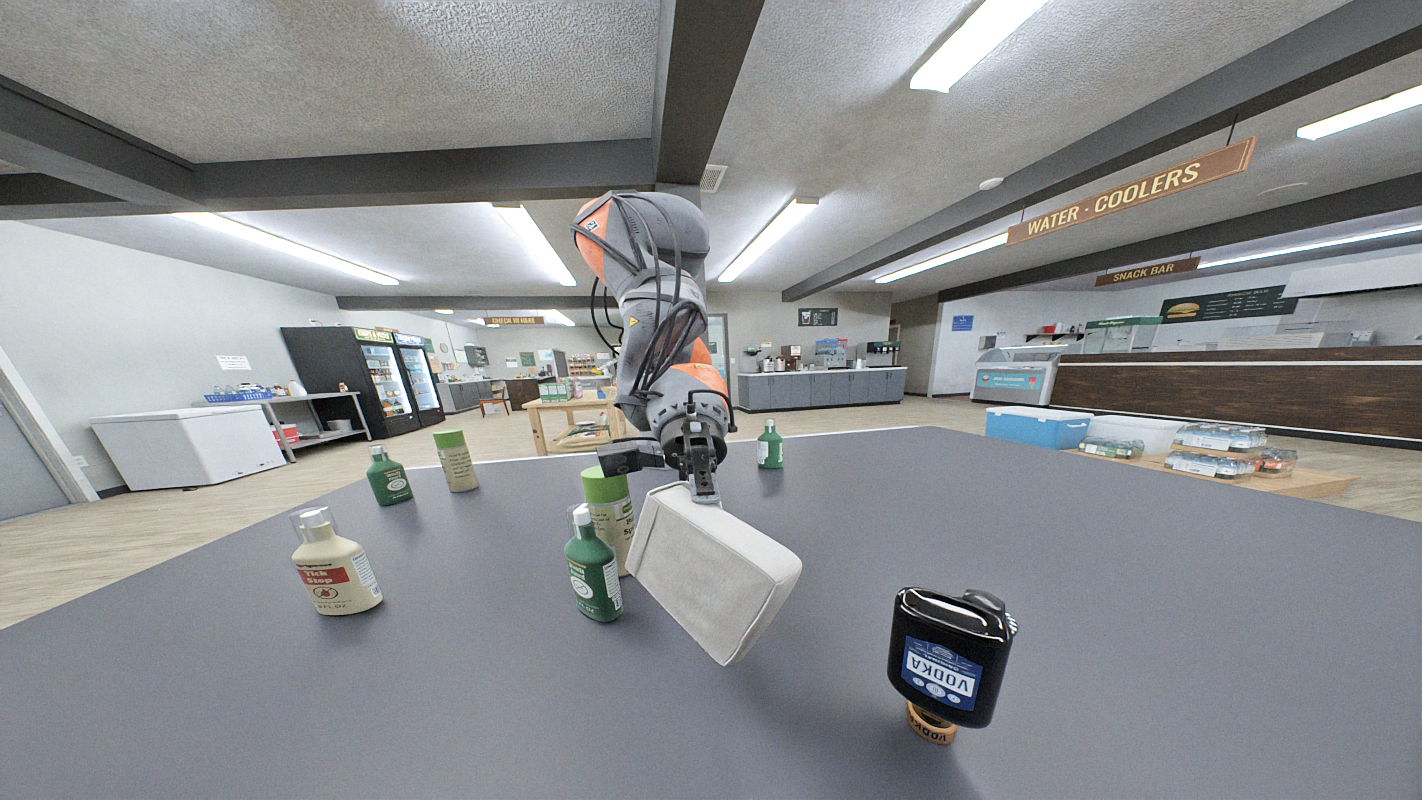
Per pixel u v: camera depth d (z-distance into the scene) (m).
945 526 0.561
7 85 1.084
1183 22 1.310
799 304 6.234
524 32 1.197
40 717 0.293
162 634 0.385
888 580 0.431
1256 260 5.142
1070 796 0.216
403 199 1.780
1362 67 1.323
